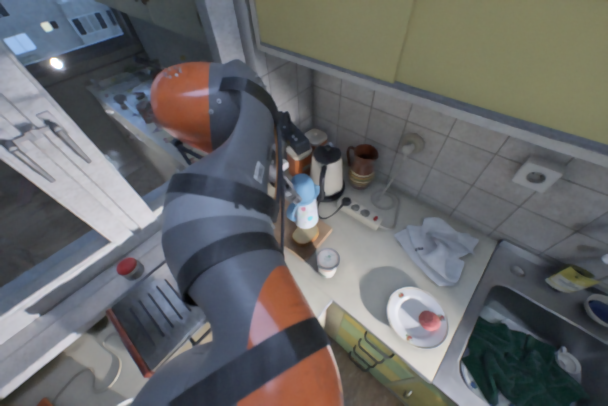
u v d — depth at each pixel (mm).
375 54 568
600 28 355
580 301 852
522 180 765
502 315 979
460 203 1005
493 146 797
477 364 856
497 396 813
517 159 775
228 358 210
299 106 1147
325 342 235
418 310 854
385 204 1140
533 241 903
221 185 281
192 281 247
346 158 1295
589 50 374
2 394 688
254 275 242
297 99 1111
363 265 970
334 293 911
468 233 1024
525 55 421
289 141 485
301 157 1144
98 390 775
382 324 840
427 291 896
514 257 956
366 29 547
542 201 802
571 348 867
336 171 1059
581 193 723
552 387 840
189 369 231
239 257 250
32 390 786
